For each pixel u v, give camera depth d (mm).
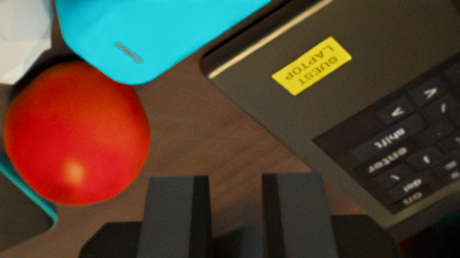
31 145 314
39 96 315
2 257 436
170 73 363
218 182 440
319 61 365
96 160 315
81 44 269
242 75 357
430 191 487
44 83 318
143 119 331
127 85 329
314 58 362
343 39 358
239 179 444
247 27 354
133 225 95
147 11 264
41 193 327
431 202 500
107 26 265
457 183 491
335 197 488
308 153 419
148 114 380
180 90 373
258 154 431
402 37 369
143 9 263
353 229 93
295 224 87
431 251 498
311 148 417
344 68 374
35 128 313
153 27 271
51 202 405
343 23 350
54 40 328
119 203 429
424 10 359
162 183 95
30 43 274
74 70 321
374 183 462
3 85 339
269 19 345
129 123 321
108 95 318
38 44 279
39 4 271
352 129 414
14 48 271
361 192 466
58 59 337
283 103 381
